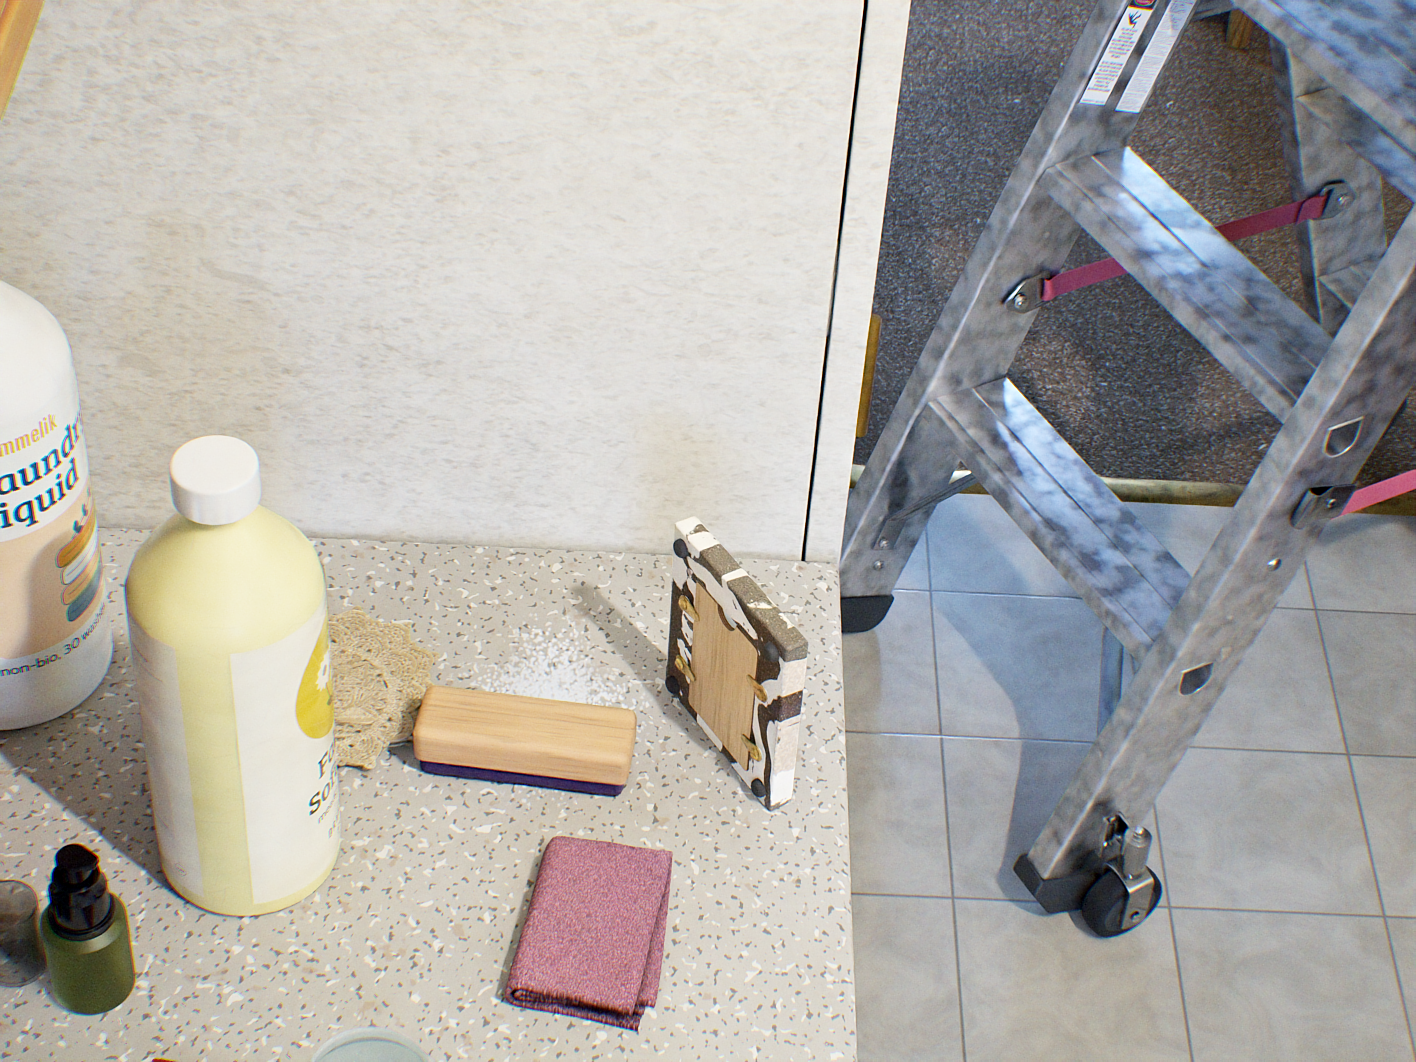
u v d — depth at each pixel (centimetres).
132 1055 115.2
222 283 128.8
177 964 118.9
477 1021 117.7
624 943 119.6
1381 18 212.6
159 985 118.0
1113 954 236.5
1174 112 336.2
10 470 117.4
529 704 127.6
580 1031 117.7
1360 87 205.4
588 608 137.2
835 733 131.9
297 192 125.1
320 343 131.4
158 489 138.2
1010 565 272.7
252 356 132.0
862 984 232.2
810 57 119.9
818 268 128.1
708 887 124.2
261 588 108.9
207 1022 116.7
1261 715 259.4
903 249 311.3
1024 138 329.7
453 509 139.2
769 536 140.5
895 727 255.0
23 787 125.9
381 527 140.1
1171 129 333.3
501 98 121.4
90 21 118.6
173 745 113.5
